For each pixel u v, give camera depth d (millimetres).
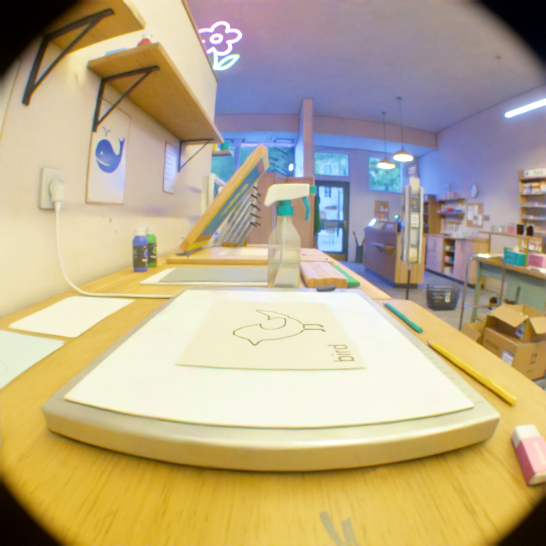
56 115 455
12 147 346
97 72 546
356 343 282
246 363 235
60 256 521
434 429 149
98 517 97
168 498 125
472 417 152
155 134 1056
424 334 382
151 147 1038
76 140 559
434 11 2023
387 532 103
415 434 148
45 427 154
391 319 363
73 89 485
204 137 1349
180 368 223
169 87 740
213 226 1204
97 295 534
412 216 3446
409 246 3491
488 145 4544
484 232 2313
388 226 5242
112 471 135
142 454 147
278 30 3015
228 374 219
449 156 6151
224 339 283
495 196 4594
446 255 6222
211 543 99
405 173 8018
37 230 470
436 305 3932
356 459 148
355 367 229
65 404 153
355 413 170
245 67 4150
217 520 114
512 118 3605
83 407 155
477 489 115
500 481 115
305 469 149
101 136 665
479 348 321
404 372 219
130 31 406
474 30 2092
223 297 449
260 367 229
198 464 147
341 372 225
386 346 273
